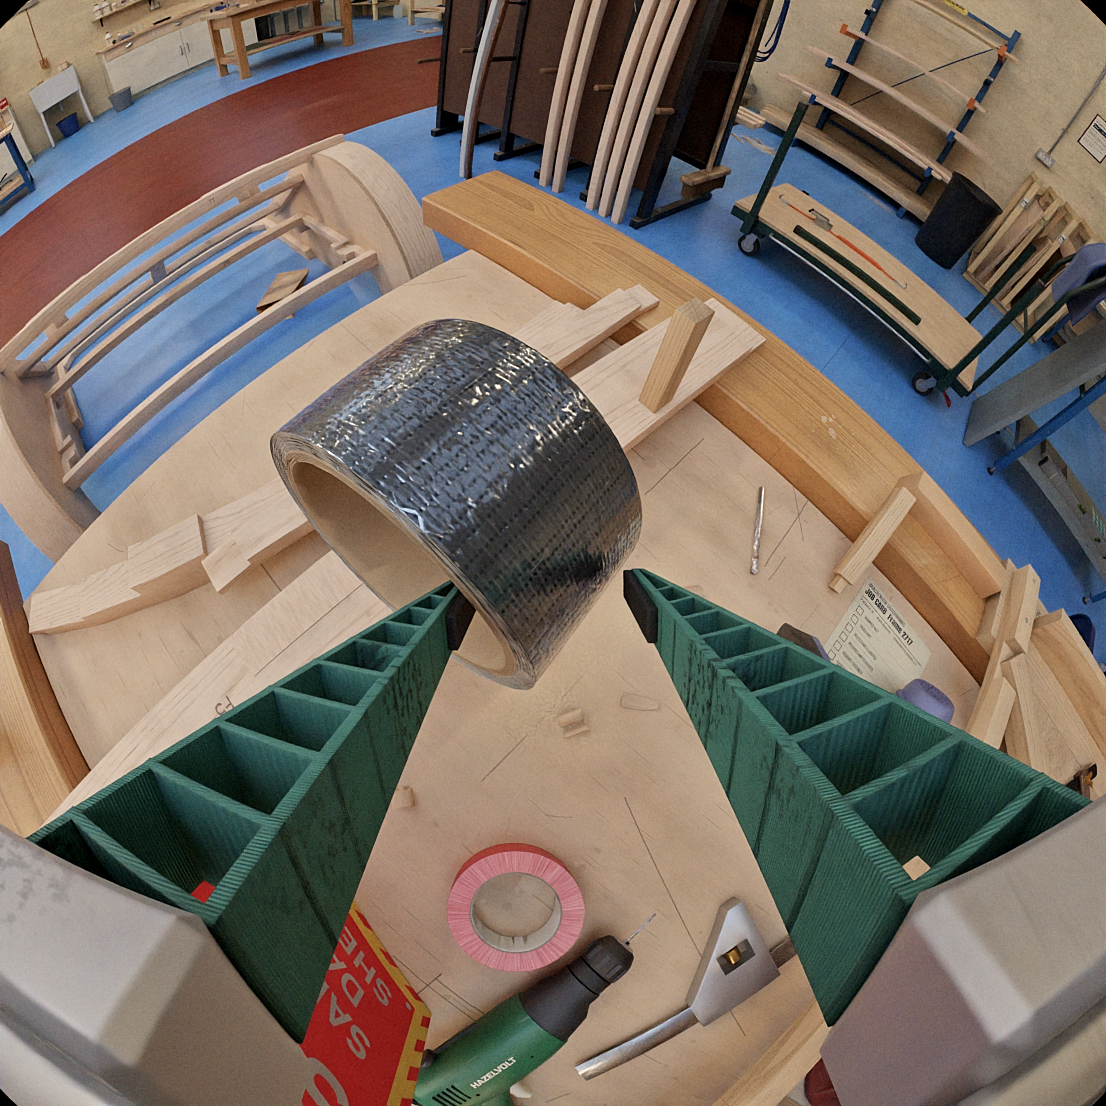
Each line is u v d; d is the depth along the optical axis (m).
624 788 0.442
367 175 1.016
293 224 1.289
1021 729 0.396
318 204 1.208
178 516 0.481
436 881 0.389
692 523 0.555
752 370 0.596
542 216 0.677
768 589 0.537
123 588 0.409
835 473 0.552
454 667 0.466
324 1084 0.150
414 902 0.378
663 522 0.551
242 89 2.438
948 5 1.127
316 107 2.161
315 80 2.446
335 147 1.032
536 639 0.103
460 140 1.902
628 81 1.228
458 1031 0.329
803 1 1.843
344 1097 0.153
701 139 1.678
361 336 0.603
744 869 0.420
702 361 0.555
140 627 0.429
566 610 0.109
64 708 0.375
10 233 1.613
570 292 0.637
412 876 0.388
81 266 1.450
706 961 0.369
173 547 0.411
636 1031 0.344
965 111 1.755
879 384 1.611
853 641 0.525
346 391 0.097
